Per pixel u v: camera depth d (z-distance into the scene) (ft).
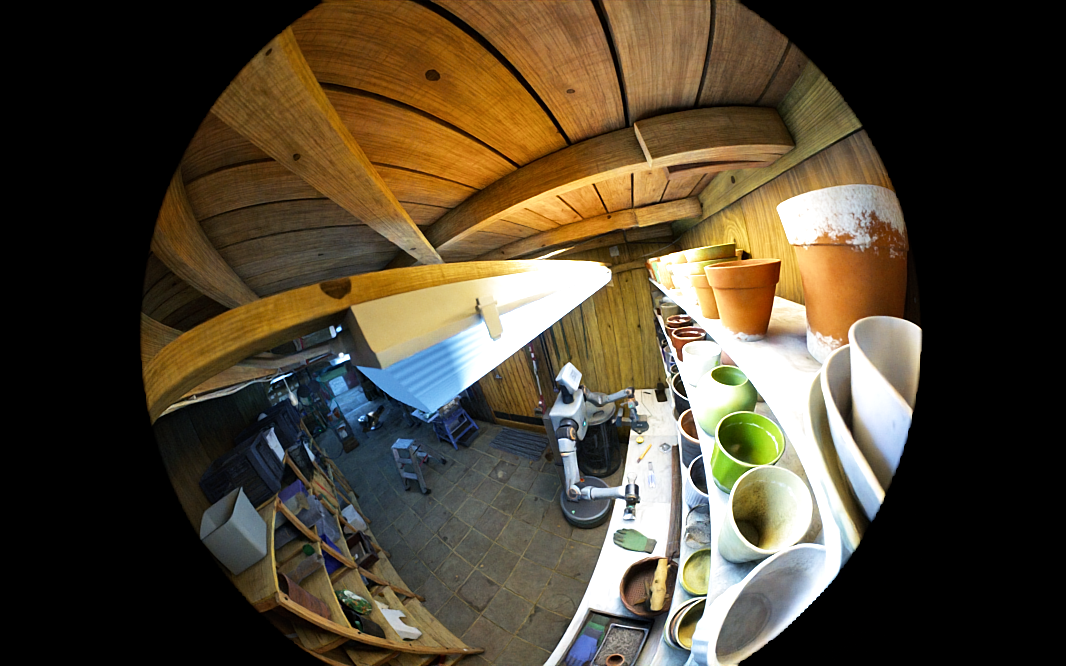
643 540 1.902
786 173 0.385
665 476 2.987
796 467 0.386
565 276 1.358
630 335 5.911
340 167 0.360
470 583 2.925
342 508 4.232
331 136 0.224
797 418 0.217
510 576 3.171
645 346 5.764
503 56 0.341
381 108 0.388
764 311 0.545
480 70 0.377
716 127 0.468
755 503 0.382
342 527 2.917
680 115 0.547
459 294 0.565
